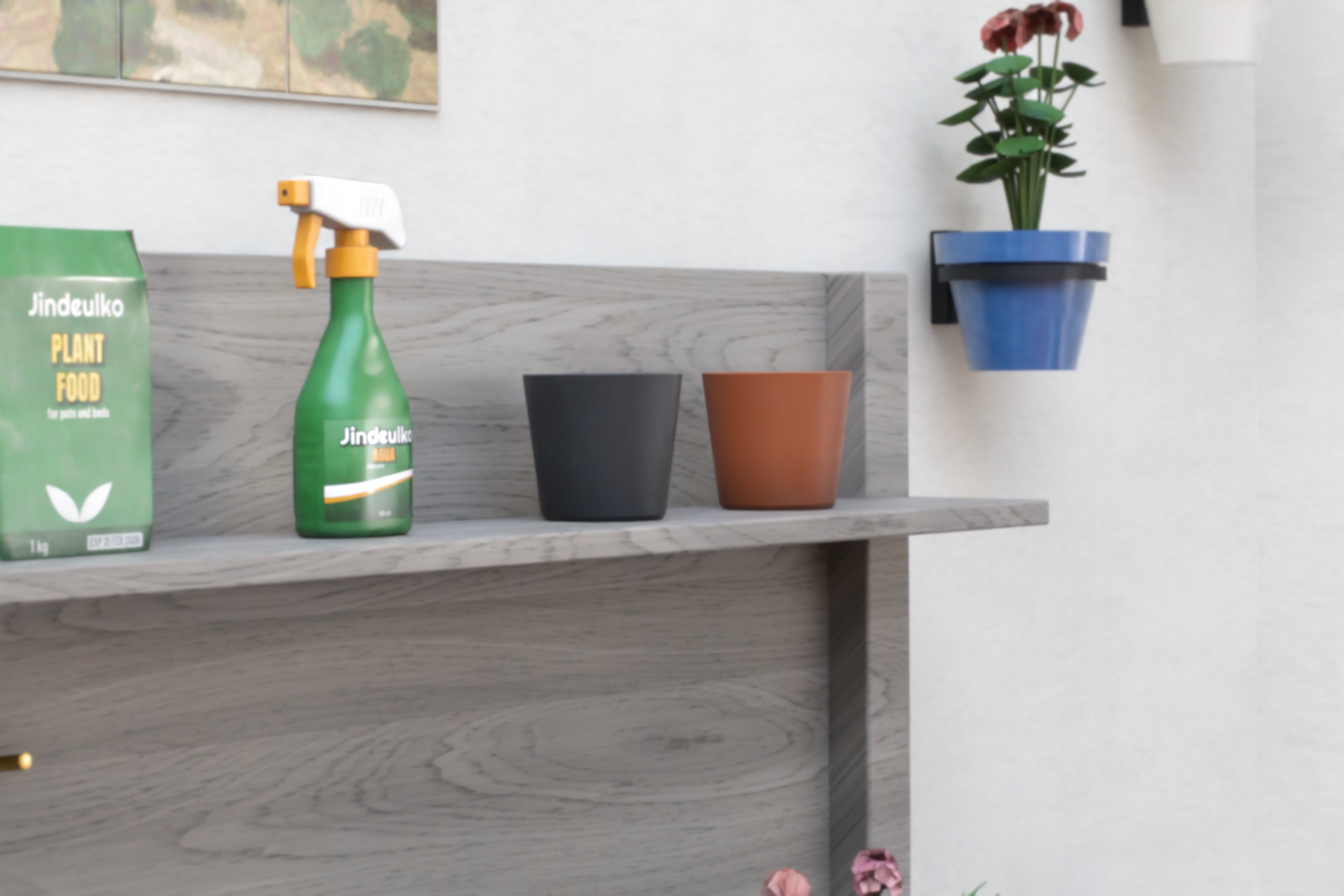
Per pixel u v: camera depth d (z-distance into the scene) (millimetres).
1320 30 3192
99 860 2011
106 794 2015
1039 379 2931
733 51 2575
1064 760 2972
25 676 1963
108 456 1869
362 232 2044
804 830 2585
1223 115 3190
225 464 2091
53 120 2032
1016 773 2909
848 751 2599
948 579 2820
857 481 2587
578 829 2369
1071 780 2982
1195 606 3156
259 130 2172
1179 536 3130
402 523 2055
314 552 1916
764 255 2609
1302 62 3205
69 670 1990
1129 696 3061
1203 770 3173
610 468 2209
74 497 1847
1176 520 3125
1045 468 2941
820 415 2370
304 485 2026
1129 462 3056
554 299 2342
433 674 2247
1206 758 3177
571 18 2421
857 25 2706
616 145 2463
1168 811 3121
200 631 2076
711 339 2485
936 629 2807
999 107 2875
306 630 2150
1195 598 3156
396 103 2267
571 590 2360
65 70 2031
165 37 2096
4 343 1802
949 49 2813
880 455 2594
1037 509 2532
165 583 1824
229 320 2092
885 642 2603
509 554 2051
